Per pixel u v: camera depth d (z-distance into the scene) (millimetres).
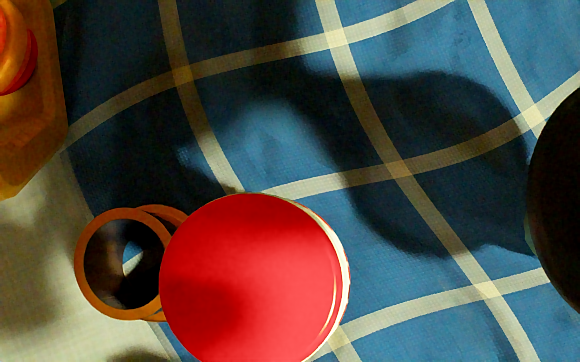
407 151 205
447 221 201
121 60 215
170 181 208
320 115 208
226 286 96
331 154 206
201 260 96
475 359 194
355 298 199
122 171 209
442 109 206
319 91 209
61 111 206
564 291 119
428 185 203
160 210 200
